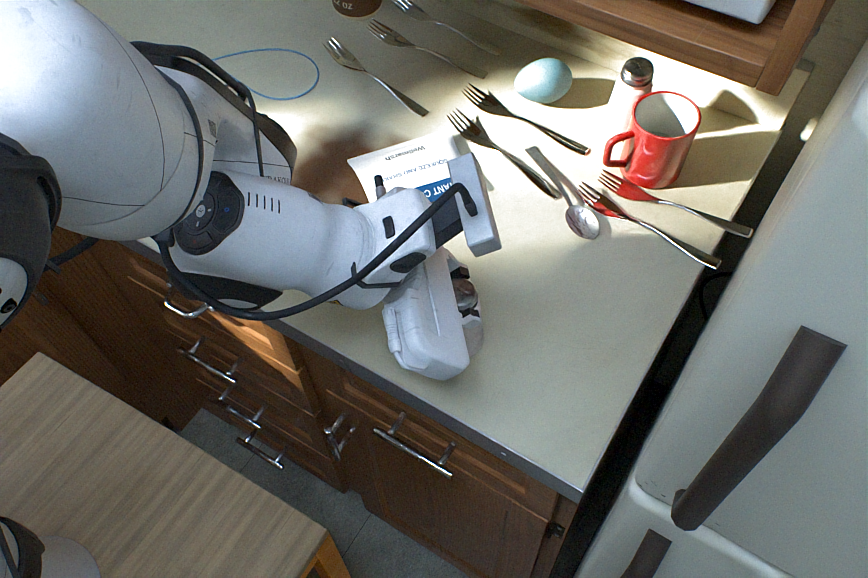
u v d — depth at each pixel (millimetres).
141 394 1636
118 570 849
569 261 976
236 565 847
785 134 1103
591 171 1051
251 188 611
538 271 969
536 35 1177
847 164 296
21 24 371
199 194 521
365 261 679
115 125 407
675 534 644
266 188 621
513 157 1068
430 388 888
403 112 1116
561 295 950
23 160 346
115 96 402
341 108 1122
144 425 932
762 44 563
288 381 1209
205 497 886
